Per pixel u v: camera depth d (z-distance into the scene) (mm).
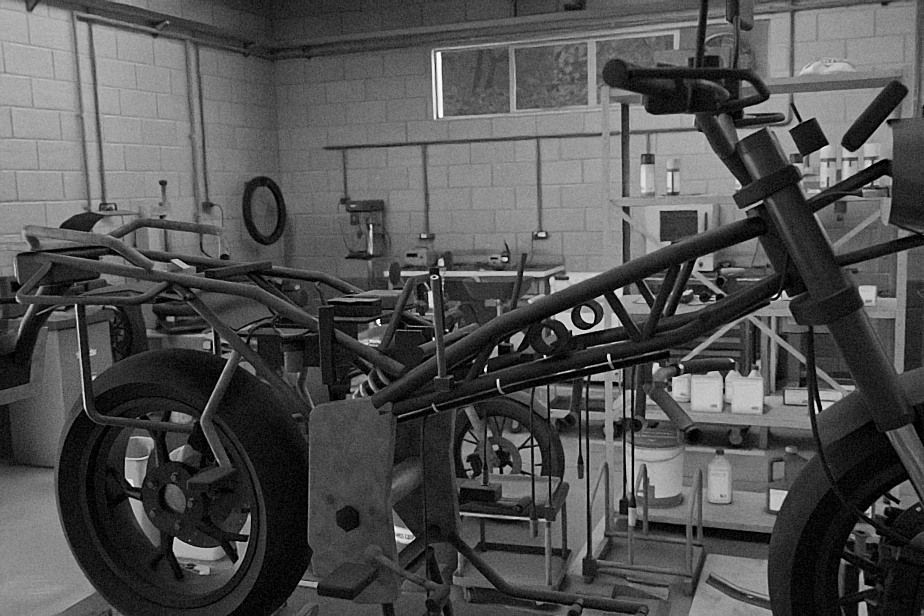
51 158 6115
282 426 1845
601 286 1445
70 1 6174
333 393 4555
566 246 7781
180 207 7352
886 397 1322
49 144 6096
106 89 6572
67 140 6246
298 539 1836
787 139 7041
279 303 1661
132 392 1903
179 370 1855
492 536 4166
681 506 4187
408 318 1867
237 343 1704
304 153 8570
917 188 1254
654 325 1444
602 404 5939
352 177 8423
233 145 7998
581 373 1485
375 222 8050
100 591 1989
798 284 1441
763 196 1341
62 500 1996
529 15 7639
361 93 8279
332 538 1663
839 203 6643
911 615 1379
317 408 1638
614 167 7547
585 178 7646
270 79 8517
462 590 3617
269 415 1838
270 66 8510
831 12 6820
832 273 1330
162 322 6779
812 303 1342
